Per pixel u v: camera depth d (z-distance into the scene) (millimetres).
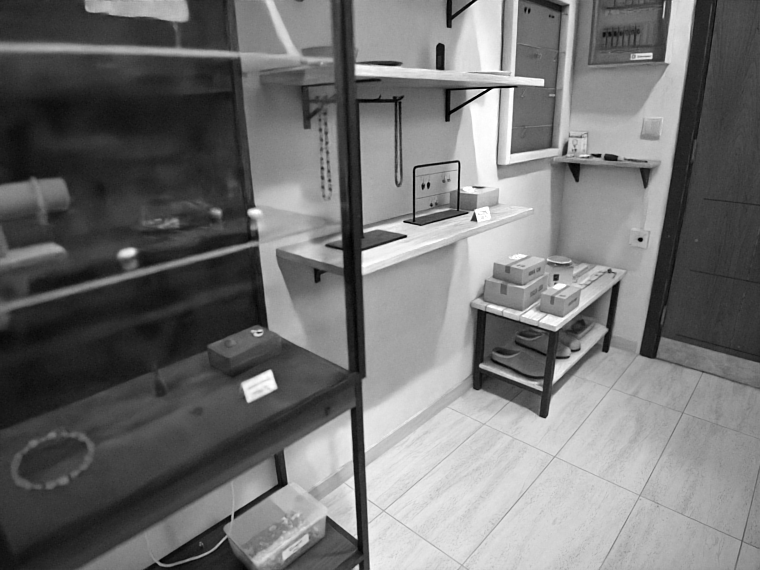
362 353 976
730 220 2011
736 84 1863
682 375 2239
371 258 1121
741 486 1552
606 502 1527
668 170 2132
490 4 1679
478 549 1381
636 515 1469
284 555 1118
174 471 716
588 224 2461
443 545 1399
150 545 1151
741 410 1954
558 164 2390
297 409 876
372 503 1565
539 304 1976
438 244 1261
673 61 1997
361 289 931
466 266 1949
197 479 763
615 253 2403
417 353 1829
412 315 1749
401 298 1677
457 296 1950
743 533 1371
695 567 1278
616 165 2104
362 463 1086
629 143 2217
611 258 2424
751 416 1911
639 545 1362
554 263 2100
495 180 1968
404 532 1450
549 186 2367
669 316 2298
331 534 1233
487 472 1685
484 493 1591
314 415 933
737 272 2044
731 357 2145
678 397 2069
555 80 2160
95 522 635
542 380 1989
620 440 1817
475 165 1834
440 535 1435
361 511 1128
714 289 2127
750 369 2100
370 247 1196
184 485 747
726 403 2008
